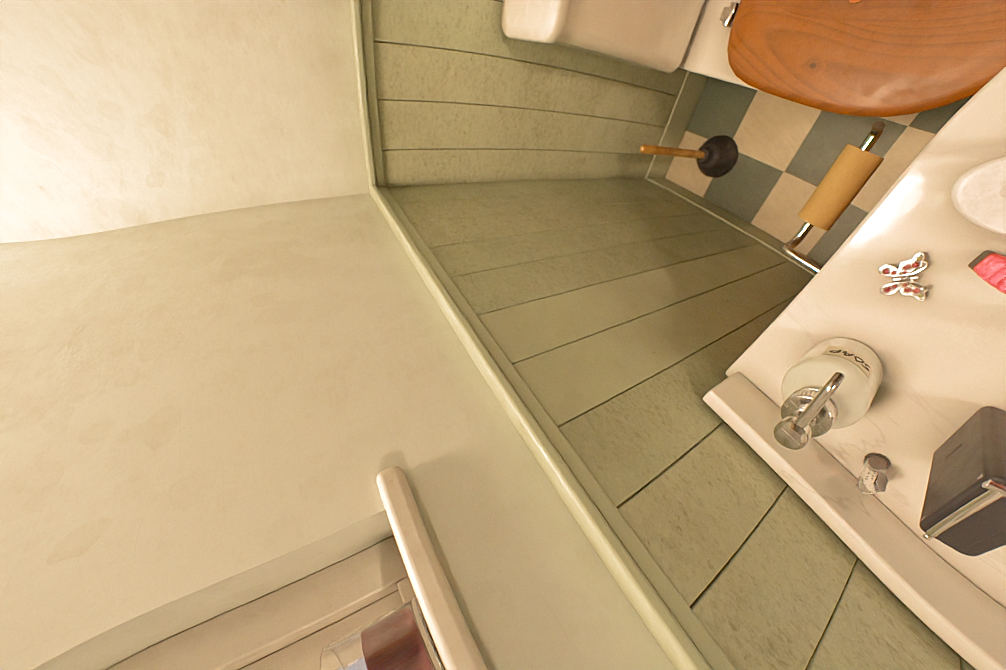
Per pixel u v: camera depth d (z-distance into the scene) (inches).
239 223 20.80
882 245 9.51
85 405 10.14
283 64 18.00
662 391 15.16
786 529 11.00
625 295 20.72
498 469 11.78
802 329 12.54
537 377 14.59
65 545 7.31
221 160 19.63
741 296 23.61
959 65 12.66
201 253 17.83
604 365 15.83
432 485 10.97
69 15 12.36
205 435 10.55
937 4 12.67
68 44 12.76
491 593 8.96
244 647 8.93
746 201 37.47
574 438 12.61
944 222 8.00
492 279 19.50
